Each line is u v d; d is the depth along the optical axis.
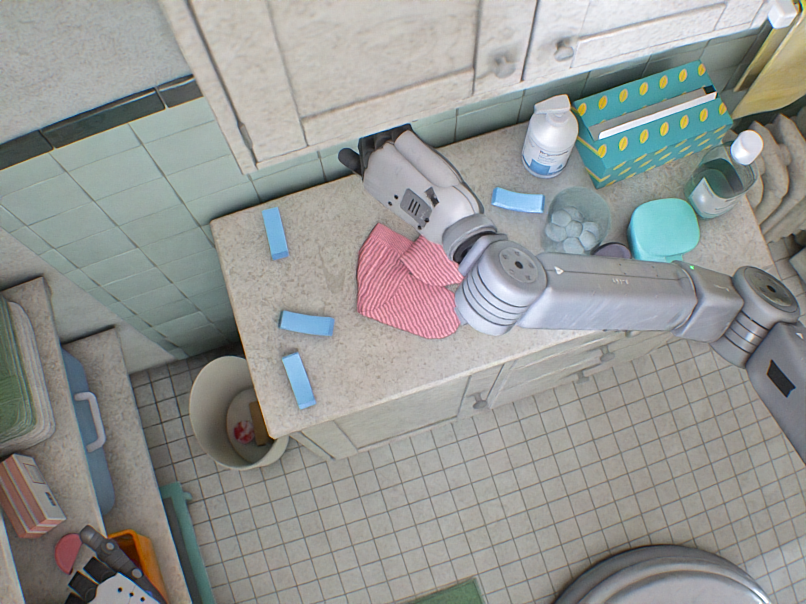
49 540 1.283
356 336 1.322
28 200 1.142
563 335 1.320
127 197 1.245
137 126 1.071
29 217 1.189
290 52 0.740
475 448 2.110
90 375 1.733
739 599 1.743
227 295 1.818
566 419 2.125
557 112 1.207
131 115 1.036
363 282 1.324
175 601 1.621
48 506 1.249
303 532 2.062
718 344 1.189
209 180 1.289
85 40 0.876
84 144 1.064
